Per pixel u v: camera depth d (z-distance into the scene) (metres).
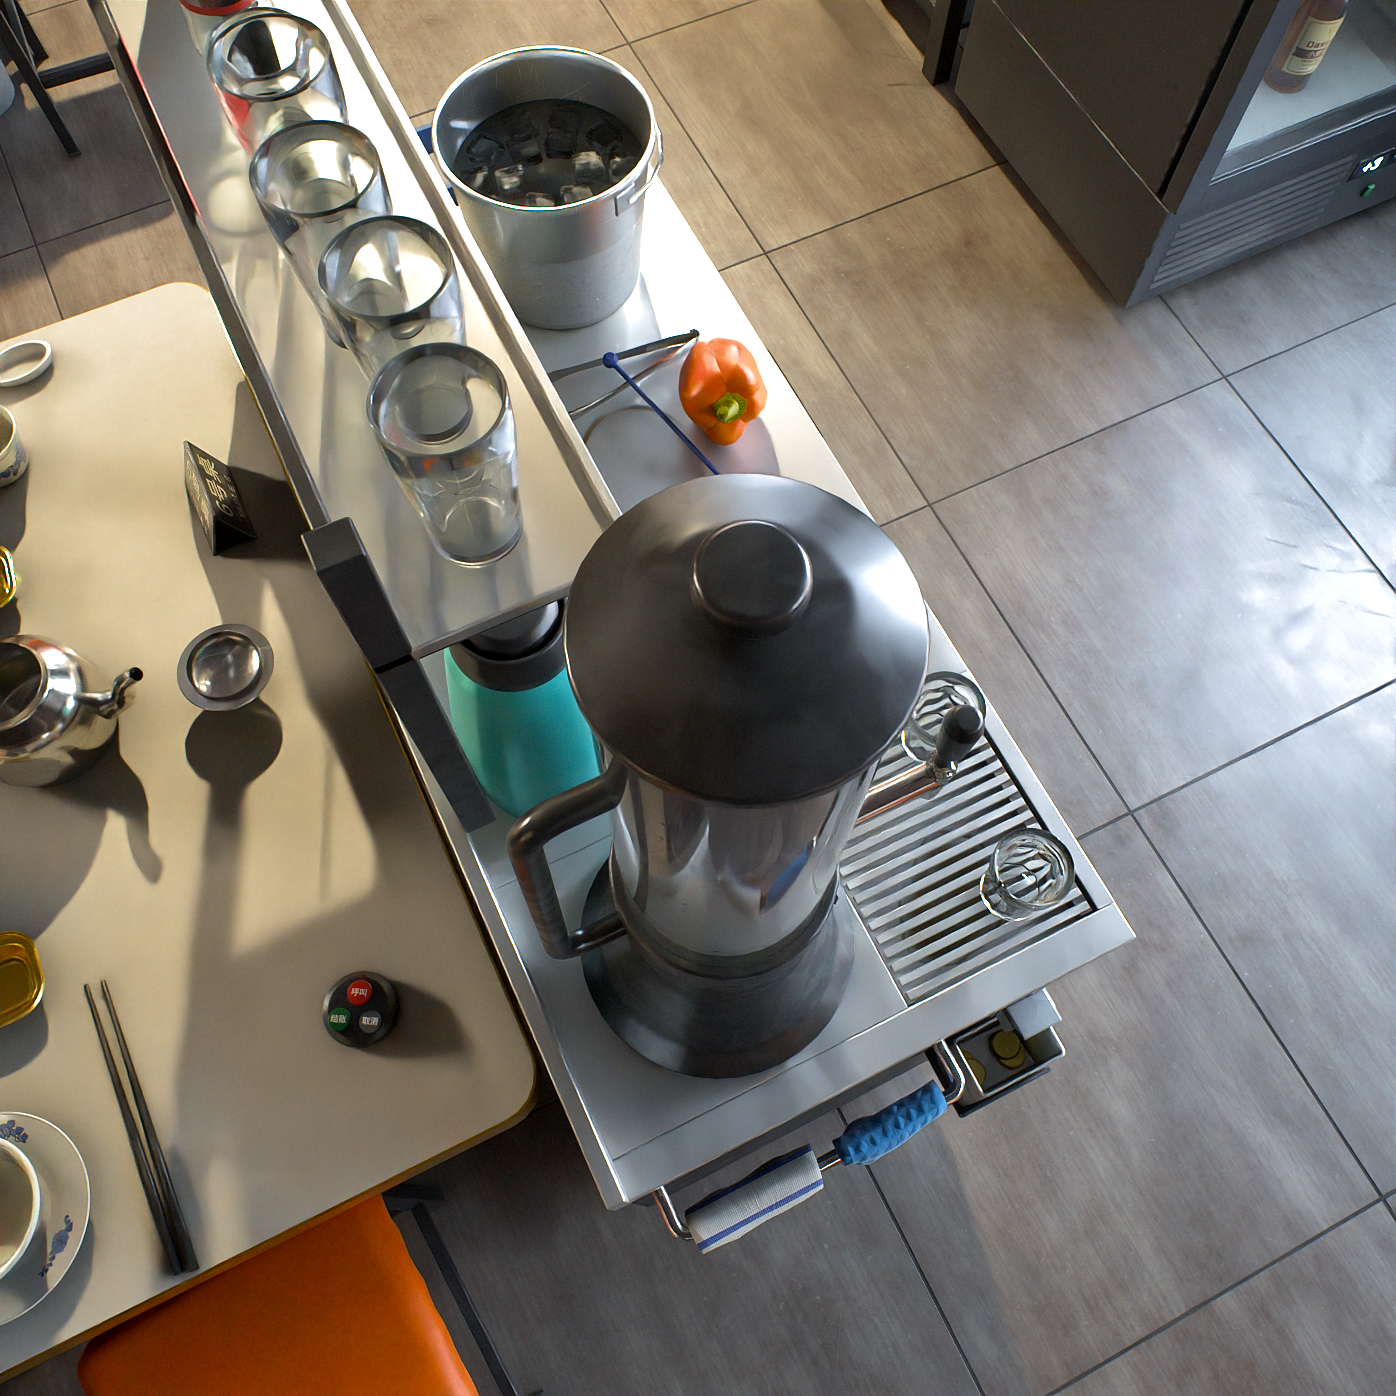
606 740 0.426
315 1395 1.142
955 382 2.138
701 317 1.164
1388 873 1.803
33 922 1.008
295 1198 0.928
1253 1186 1.636
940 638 1.035
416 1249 1.600
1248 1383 1.547
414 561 0.662
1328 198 2.149
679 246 1.197
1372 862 1.810
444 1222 1.613
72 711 1.000
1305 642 1.948
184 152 0.774
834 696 0.422
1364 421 2.112
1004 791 0.985
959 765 0.993
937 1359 1.555
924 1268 1.595
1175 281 2.156
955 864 0.961
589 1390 1.539
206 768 1.060
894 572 0.448
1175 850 1.815
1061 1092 1.681
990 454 2.081
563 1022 0.911
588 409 1.112
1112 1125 1.665
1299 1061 1.699
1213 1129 1.664
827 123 2.372
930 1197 1.628
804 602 0.401
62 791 1.051
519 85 1.088
